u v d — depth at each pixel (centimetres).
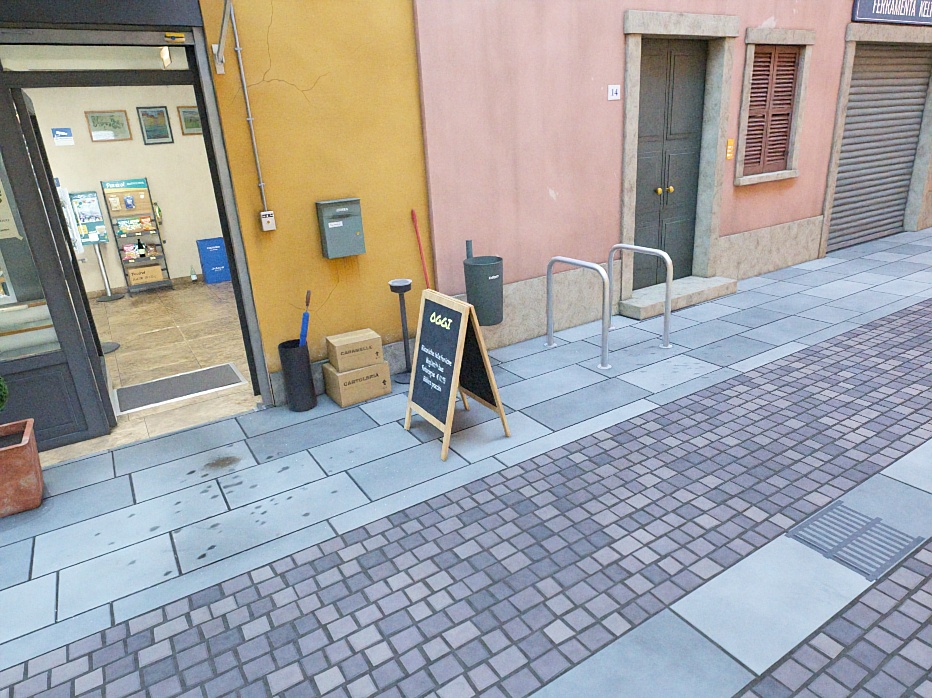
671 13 525.7
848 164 776.0
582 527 286.0
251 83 374.7
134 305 746.7
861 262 732.7
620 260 576.1
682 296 596.0
